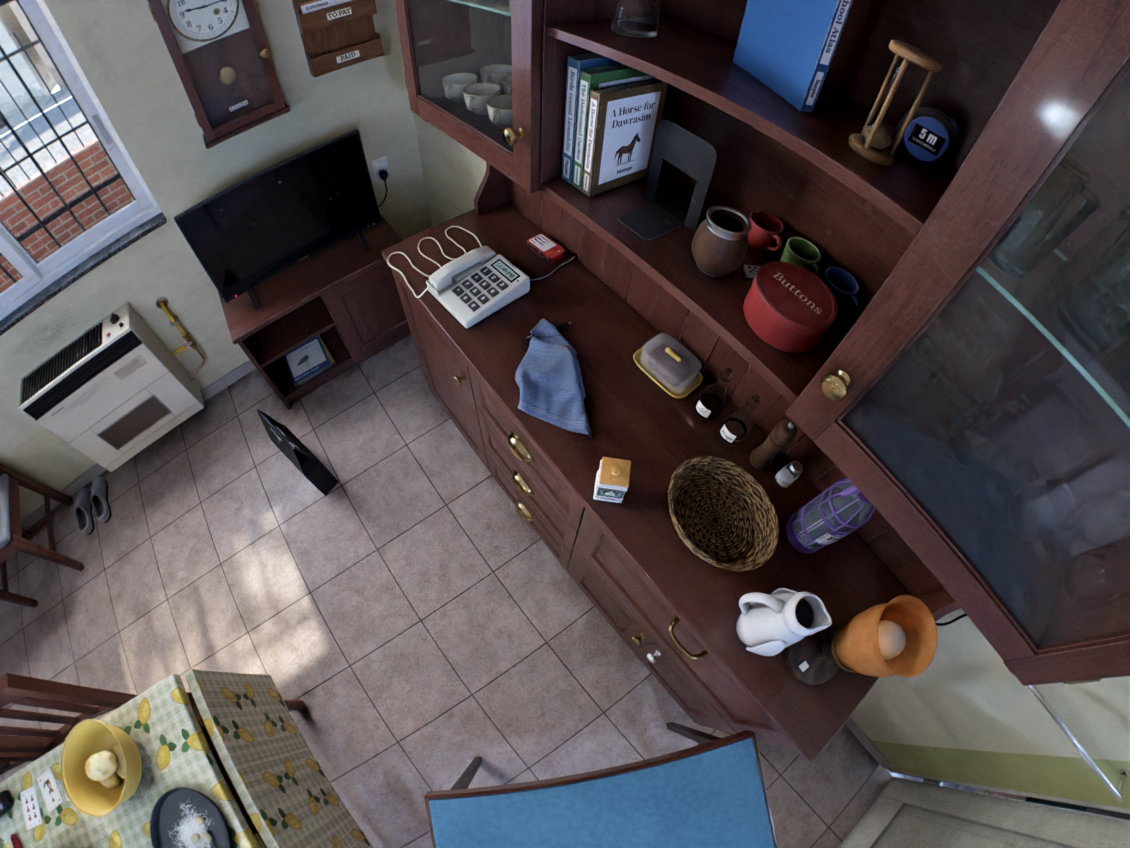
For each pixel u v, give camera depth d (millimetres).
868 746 1290
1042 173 208
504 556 1722
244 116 1188
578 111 674
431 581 1656
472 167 1579
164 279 1472
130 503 1694
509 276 1195
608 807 786
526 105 668
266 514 1740
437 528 1765
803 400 548
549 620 1604
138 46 857
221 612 1506
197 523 1686
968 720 821
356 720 1363
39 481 1486
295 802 799
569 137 731
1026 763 673
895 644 548
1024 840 608
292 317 1858
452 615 1595
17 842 464
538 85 637
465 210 1837
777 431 886
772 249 703
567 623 1600
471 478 1880
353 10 1184
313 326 1833
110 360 1341
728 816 766
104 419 1460
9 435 1258
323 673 1439
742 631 760
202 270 1578
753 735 869
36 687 609
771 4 400
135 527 1638
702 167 652
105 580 1489
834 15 329
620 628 1453
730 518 935
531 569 1700
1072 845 497
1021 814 669
